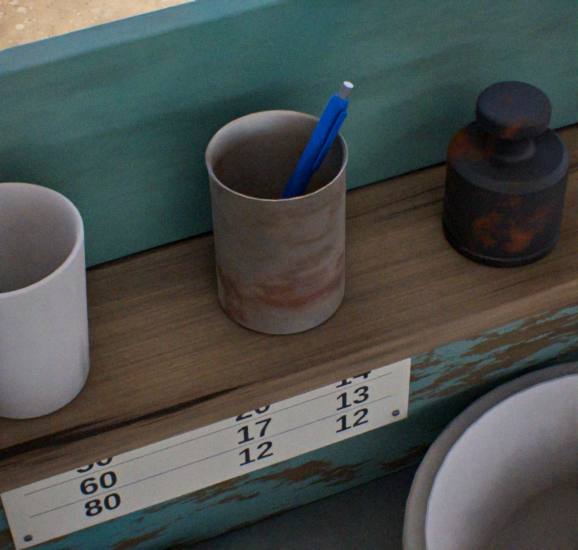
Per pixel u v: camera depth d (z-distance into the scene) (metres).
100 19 2.996
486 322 0.779
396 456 1.056
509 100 0.757
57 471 0.716
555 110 0.876
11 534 0.935
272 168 0.772
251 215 0.705
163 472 0.953
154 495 0.966
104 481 0.934
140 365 0.751
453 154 0.780
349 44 0.774
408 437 1.046
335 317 0.774
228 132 0.740
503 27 0.812
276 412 0.959
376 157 0.840
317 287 0.746
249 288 0.744
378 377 0.980
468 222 0.786
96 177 0.764
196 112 0.762
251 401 0.742
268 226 0.708
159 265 0.807
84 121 0.736
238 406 0.740
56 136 0.735
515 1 0.802
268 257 0.723
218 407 0.734
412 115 0.829
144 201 0.789
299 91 0.782
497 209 0.768
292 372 0.745
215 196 0.719
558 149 0.779
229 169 0.757
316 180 0.769
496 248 0.788
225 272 0.751
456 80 0.825
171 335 0.767
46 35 2.958
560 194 0.777
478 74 0.829
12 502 0.911
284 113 0.746
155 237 0.811
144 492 0.959
